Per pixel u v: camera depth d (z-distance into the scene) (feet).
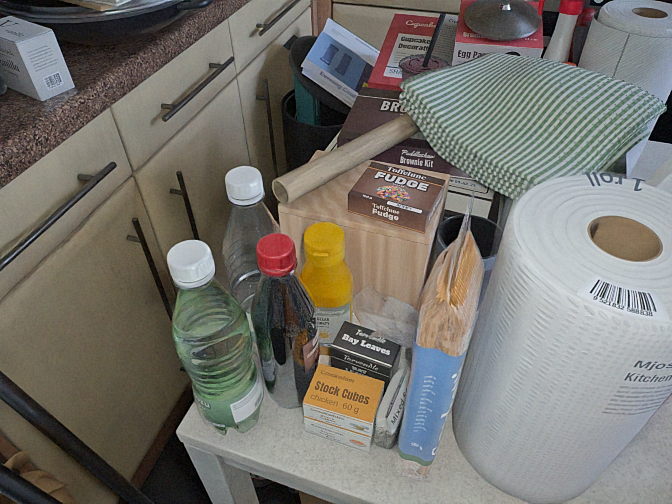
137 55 2.476
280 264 1.271
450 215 2.143
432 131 1.976
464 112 1.966
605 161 1.822
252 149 4.184
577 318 0.949
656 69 2.188
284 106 4.305
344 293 1.614
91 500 2.989
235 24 3.496
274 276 1.298
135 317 3.040
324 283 1.583
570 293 0.941
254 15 3.727
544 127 1.855
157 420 3.550
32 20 2.204
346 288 1.614
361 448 1.565
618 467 1.544
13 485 1.745
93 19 2.199
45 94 2.119
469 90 2.019
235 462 1.715
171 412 4.073
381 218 1.680
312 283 1.593
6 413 2.243
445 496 1.485
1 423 2.240
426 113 1.949
